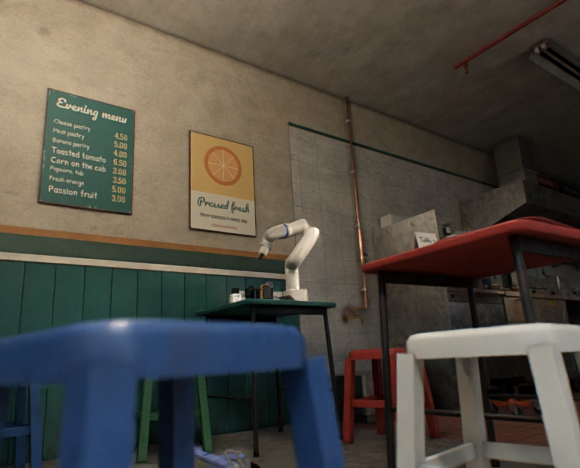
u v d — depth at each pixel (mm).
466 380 1086
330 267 3687
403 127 4719
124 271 2729
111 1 3001
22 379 416
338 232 3830
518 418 1105
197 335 416
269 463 1938
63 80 2800
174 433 667
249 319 2824
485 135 5139
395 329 3756
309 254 3593
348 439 2284
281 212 3536
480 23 3381
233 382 2963
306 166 3796
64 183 2649
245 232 3287
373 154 4332
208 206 3162
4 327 2318
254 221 3355
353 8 3171
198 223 3087
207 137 3291
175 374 389
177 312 2858
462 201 4948
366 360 3675
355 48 3582
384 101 4347
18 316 2364
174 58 3302
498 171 5350
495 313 3771
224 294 3075
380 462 1848
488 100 4425
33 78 2700
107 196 2775
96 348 362
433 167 4847
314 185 3798
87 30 2967
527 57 3804
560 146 5522
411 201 4499
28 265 2445
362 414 2981
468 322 3531
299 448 517
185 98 3276
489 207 4682
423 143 4859
